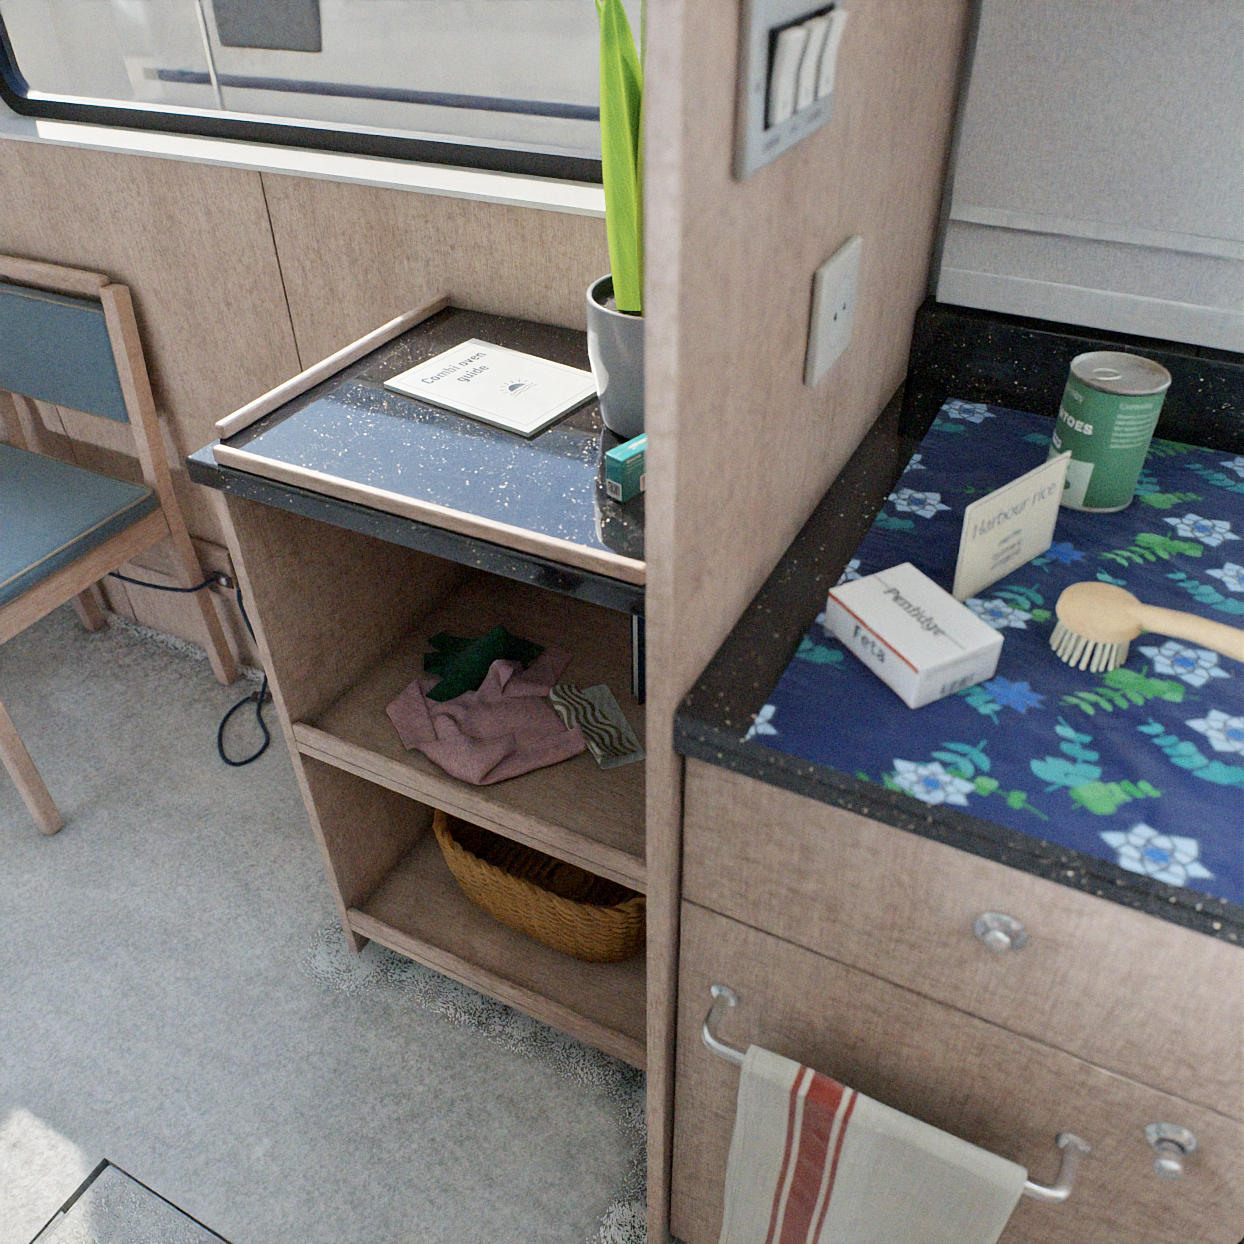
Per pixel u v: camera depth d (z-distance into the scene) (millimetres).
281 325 1525
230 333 1586
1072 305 967
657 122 465
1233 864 572
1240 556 805
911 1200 814
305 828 1781
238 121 1464
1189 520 846
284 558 1184
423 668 1398
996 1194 747
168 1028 1487
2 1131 1370
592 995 1422
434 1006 1510
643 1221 1266
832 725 666
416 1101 1397
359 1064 1441
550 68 3347
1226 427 952
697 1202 1128
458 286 1335
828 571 800
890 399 1030
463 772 1225
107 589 2218
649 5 438
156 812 1815
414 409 1119
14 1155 1344
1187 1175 723
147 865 1722
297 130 1425
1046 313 982
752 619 755
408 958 1570
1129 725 660
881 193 793
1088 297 957
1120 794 614
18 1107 1396
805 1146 834
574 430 1074
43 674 2115
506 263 1281
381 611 1382
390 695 1357
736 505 681
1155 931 612
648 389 548
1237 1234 734
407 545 957
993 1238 782
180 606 2113
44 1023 1495
